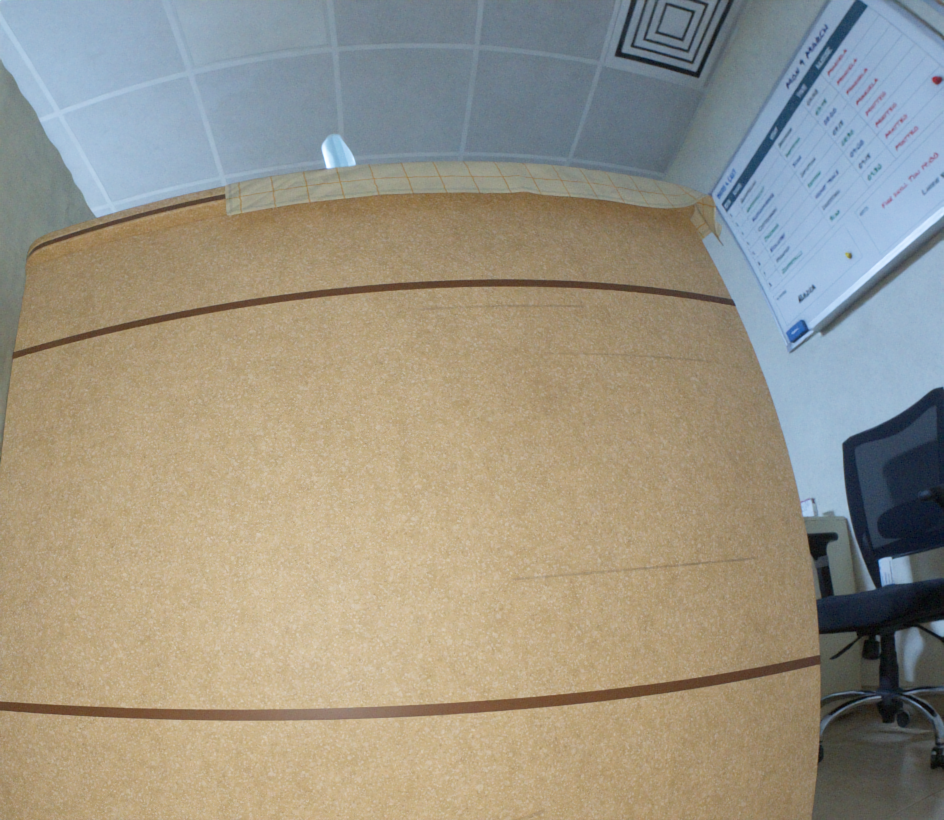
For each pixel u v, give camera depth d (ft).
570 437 1.693
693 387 1.537
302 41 4.044
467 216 1.929
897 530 1.785
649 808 1.398
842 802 1.362
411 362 1.914
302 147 5.837
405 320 1.945
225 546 2.014
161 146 5.854
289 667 1.878
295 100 5.005
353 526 1.890
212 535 2.035
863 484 2.206
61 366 2.379
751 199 2.953
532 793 1.557
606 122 4.062
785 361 3.469
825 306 2.444
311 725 1.824
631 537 1.575
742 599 1.382
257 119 5.372
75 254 2.500
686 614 1.465
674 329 1.582
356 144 5.680
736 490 1.435
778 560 1.331
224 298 2.192
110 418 2.248
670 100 3.136
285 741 1.840
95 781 2.014
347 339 2.003
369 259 2.030
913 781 0.989
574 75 3.514
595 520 1.628
